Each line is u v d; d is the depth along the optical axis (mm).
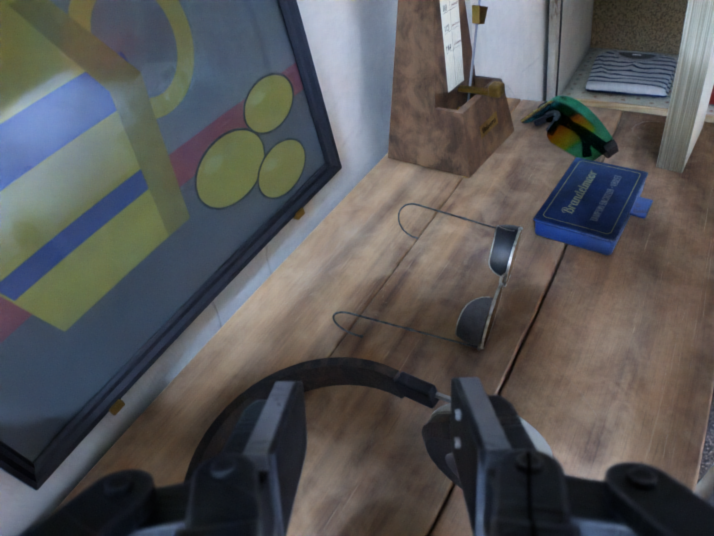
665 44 1284
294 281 453
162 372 403
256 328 419
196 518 74
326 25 461
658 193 443
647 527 69
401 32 469
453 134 494
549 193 474
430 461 304
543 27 1052
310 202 514
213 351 409
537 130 564
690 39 378
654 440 282
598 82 1173
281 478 99
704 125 511
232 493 81
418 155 538
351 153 554
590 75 1218
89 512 75
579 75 1279
